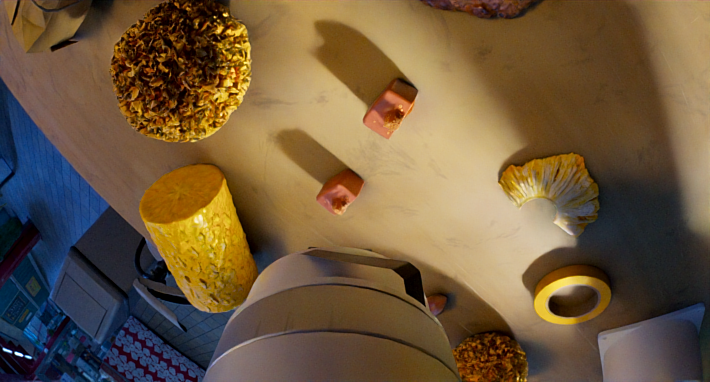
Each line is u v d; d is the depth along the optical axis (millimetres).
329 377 64
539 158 209
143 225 462
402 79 210
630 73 151
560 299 280
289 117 257
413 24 186
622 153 182
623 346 266
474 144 221
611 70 156
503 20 166
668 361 209
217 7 191
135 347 3975
